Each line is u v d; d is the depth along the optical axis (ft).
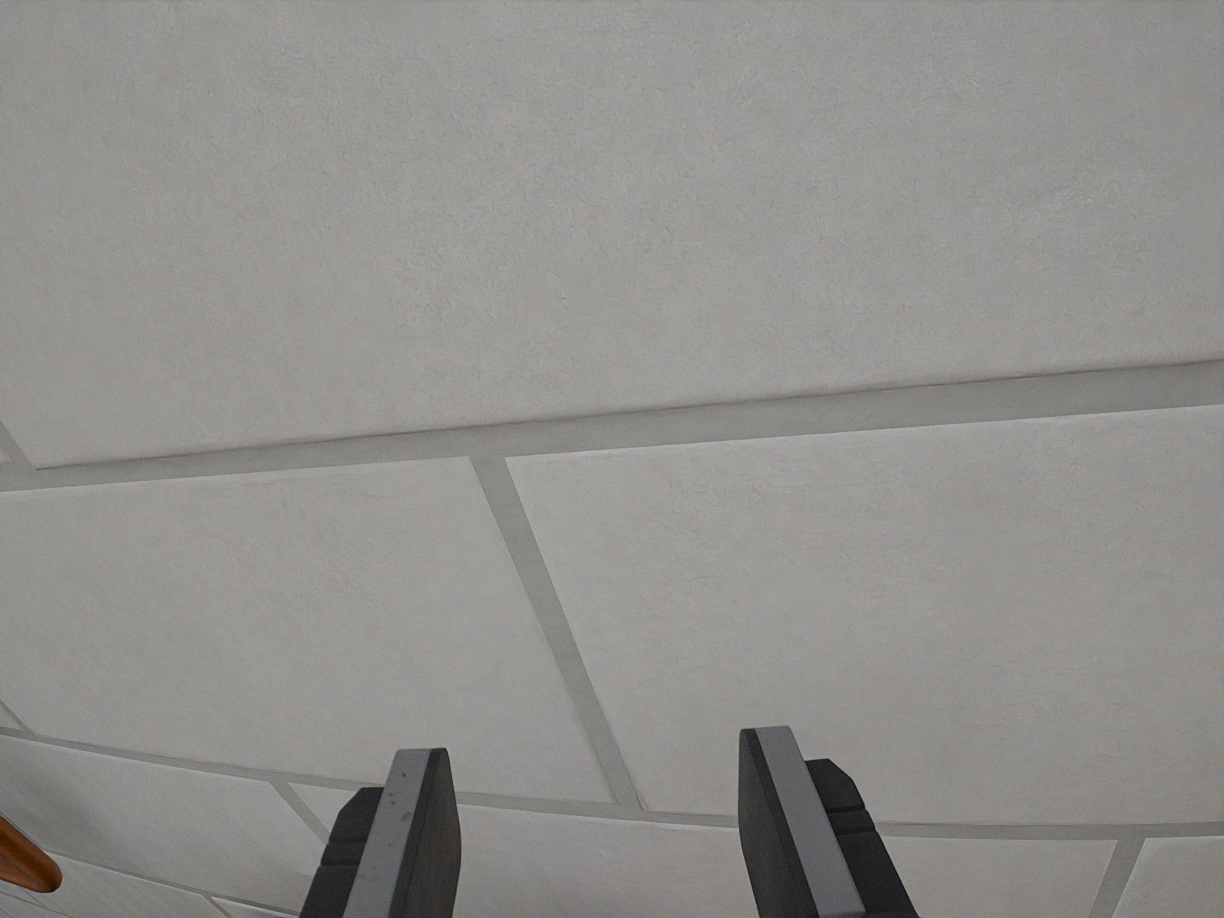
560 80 0.601
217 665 1.279
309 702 1.276
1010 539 0.763
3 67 0.697
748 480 0.796
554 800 1.288
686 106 0.592
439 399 0.821
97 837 2.104
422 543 0.969
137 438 0.975
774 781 0.331
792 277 0.655
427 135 0.653
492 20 0.585
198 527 1.061
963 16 0.509
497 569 0.966
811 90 0.564
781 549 0.840
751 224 0.636
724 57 0.564
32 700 1.599
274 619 1.151
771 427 0.756
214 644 1.240
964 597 0.820
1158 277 0.578
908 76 0.541
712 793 1.154
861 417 0.726
